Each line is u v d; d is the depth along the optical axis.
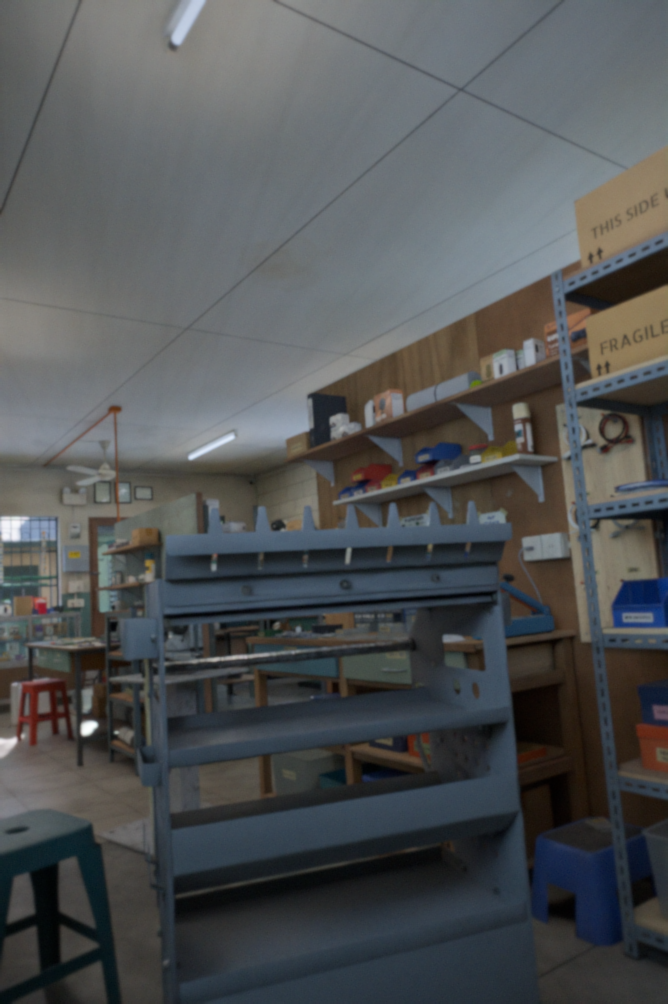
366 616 3.258
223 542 1.166
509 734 1.374
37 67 2.258
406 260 3.756
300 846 1.206
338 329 4.672
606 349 1.988
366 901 1.451
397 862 1.612
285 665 3.186
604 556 2.389
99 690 5.412
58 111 2.461
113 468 8.750
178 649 3.179
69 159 2.726
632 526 2.287
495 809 1.328
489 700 1.441
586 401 2.084
